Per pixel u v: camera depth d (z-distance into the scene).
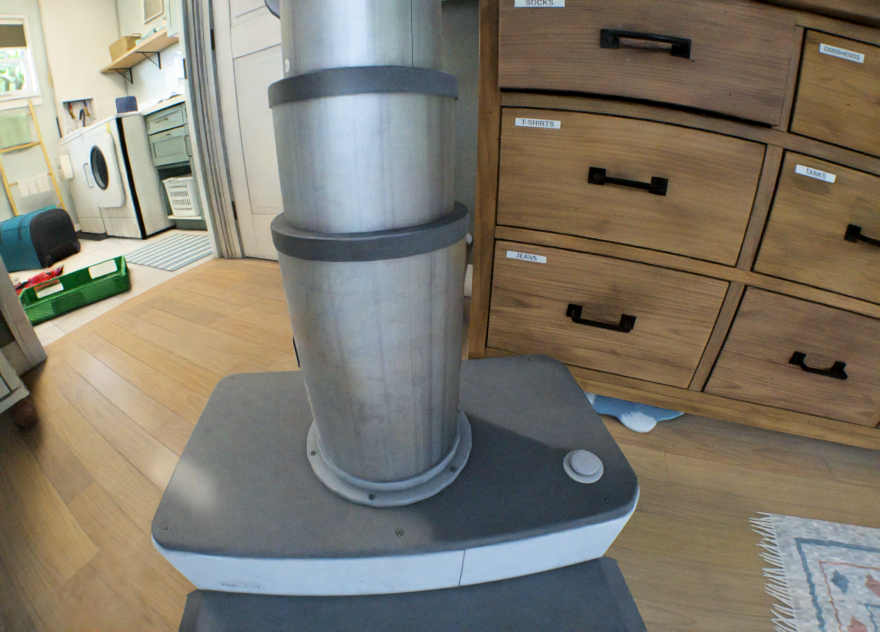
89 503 0.521
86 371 0.889
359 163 0.210
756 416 0.597
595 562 0.368
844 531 0.406
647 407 0.765
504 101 0.546
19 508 0.468
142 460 0.634
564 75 0.460
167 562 0.457
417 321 0.267
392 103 0.197
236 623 0.302
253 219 1.566
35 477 0.541
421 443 0.335
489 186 0.629
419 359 0.285
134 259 1.825
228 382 0.508
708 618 0.365
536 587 0.350
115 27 2.305
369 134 0.203
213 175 1.494
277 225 0.259
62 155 2.256
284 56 0.205
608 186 0.543
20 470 0.546
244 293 1.349
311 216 0.234
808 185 0.390
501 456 0.396
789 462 0.577
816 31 0.290
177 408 0.782
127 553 0.454
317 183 0.220
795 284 0.465
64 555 0.418
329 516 0.329
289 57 0.199
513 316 0.731
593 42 0.418
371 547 0.302
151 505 0.546
